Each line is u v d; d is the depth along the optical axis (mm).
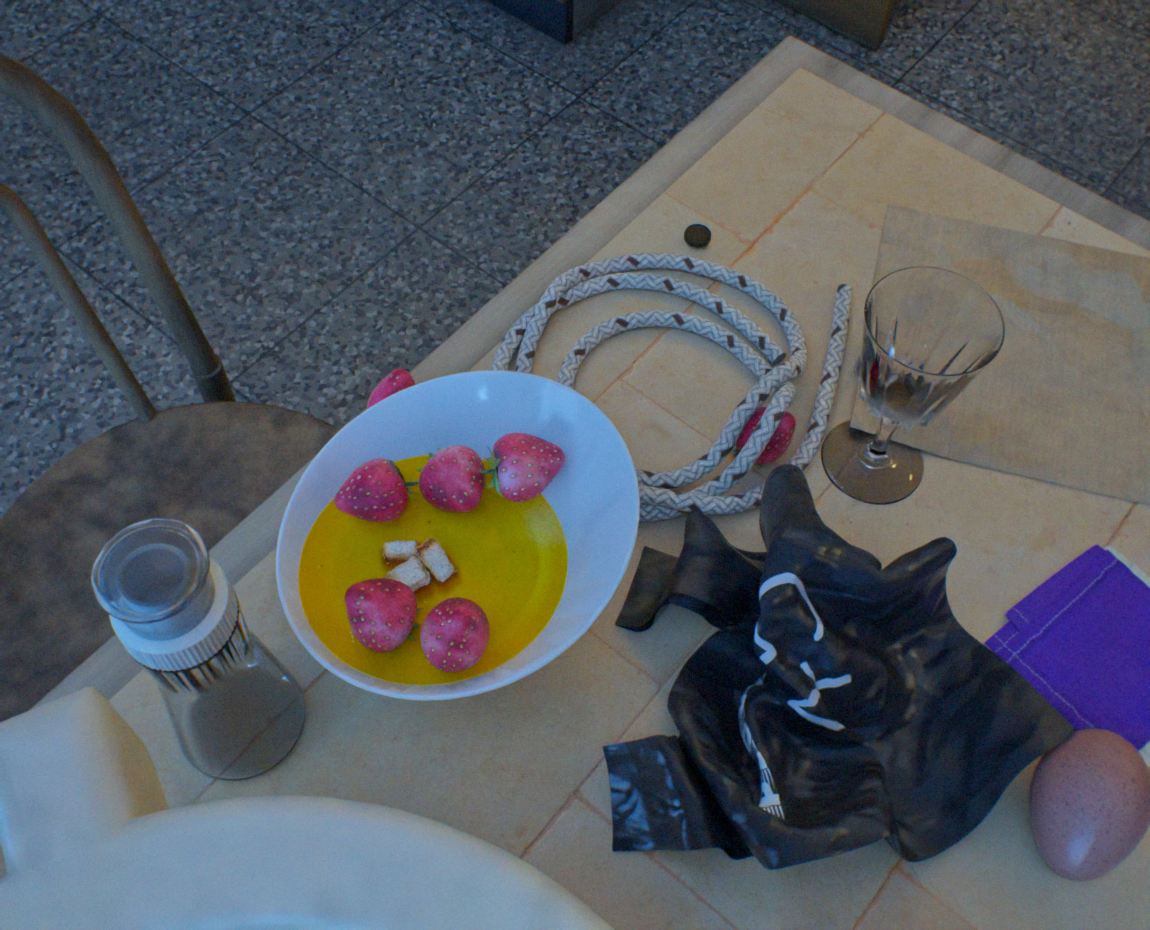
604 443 654
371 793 649
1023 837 641
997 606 714
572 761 660
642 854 634
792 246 867
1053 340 822
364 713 674
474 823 641
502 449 659
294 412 1142
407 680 638
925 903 622
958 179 905
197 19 2146
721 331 810
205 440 1126
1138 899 624
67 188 1918
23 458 1643
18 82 906
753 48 2121
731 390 797
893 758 660
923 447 770
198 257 1843
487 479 706
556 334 821
